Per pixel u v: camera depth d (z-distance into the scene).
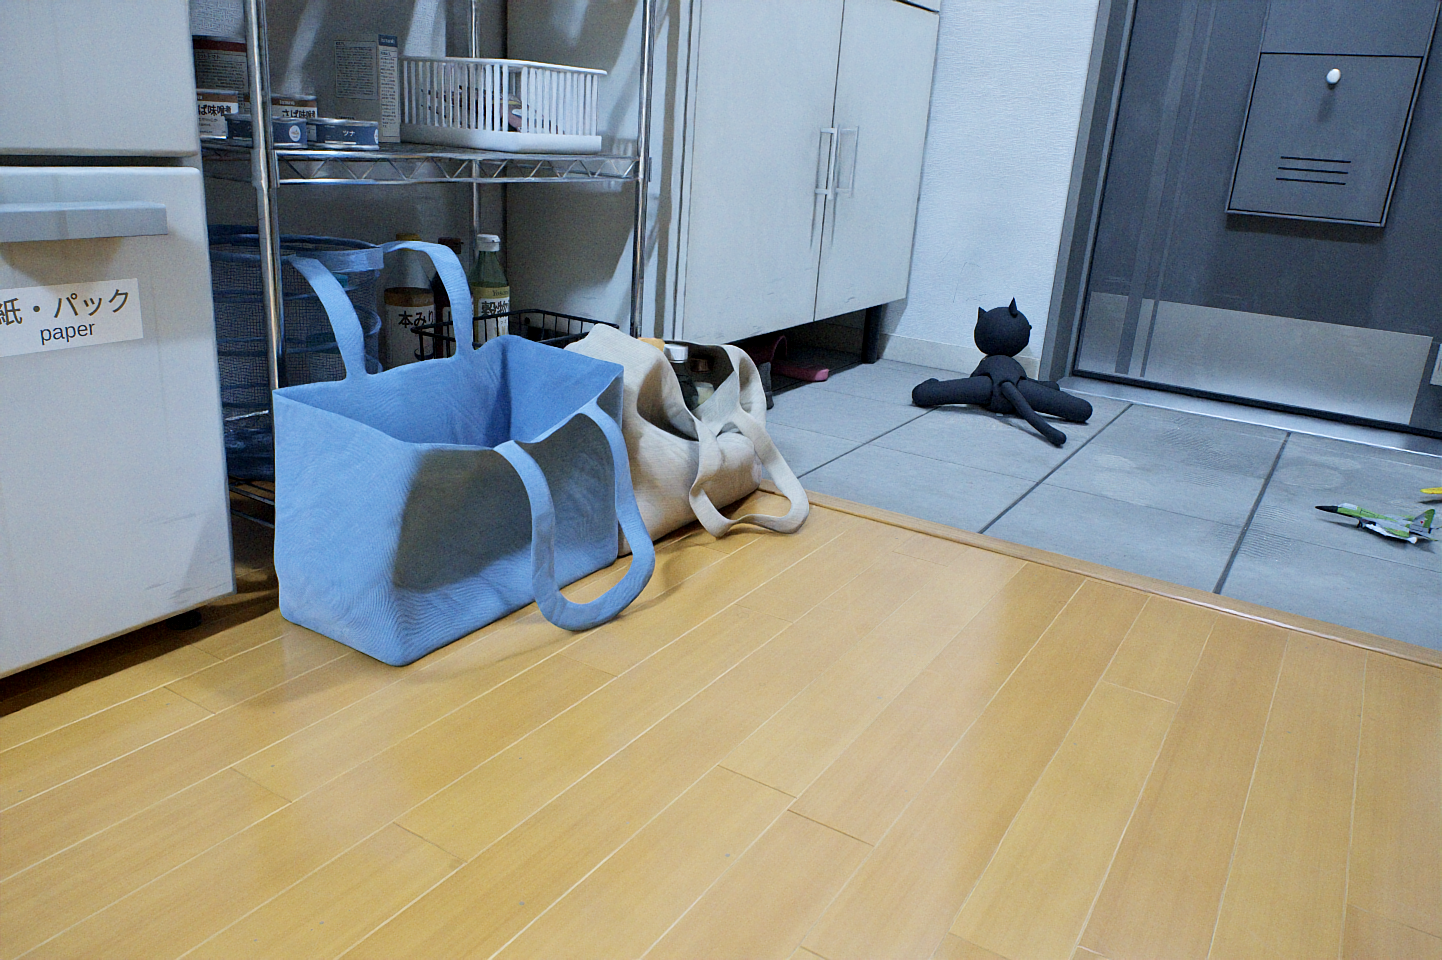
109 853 0.733
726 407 1.416
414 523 0.982
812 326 2.605
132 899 0.694
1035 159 2.247
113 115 0.836
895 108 2.160
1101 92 2.181
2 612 0.847
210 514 0.987
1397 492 1.762
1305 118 2.036
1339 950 0.724
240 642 1.025
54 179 0.810
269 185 1.015
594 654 1.050
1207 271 2.264
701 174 1.619
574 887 0.734
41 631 0.877
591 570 1.228
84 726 0.875
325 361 1.234
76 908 0.683
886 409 2.062
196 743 0.863
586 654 1.049
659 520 1.301
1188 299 2.296
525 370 1.273
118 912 0.682
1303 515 1.613
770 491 1.545
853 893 0.746
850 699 1.000
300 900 0.703
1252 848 0.825
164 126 0.872
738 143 1.688
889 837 0.808
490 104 1.352
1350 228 2.111
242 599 1.112
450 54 1.641
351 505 0.950
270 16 1.377
